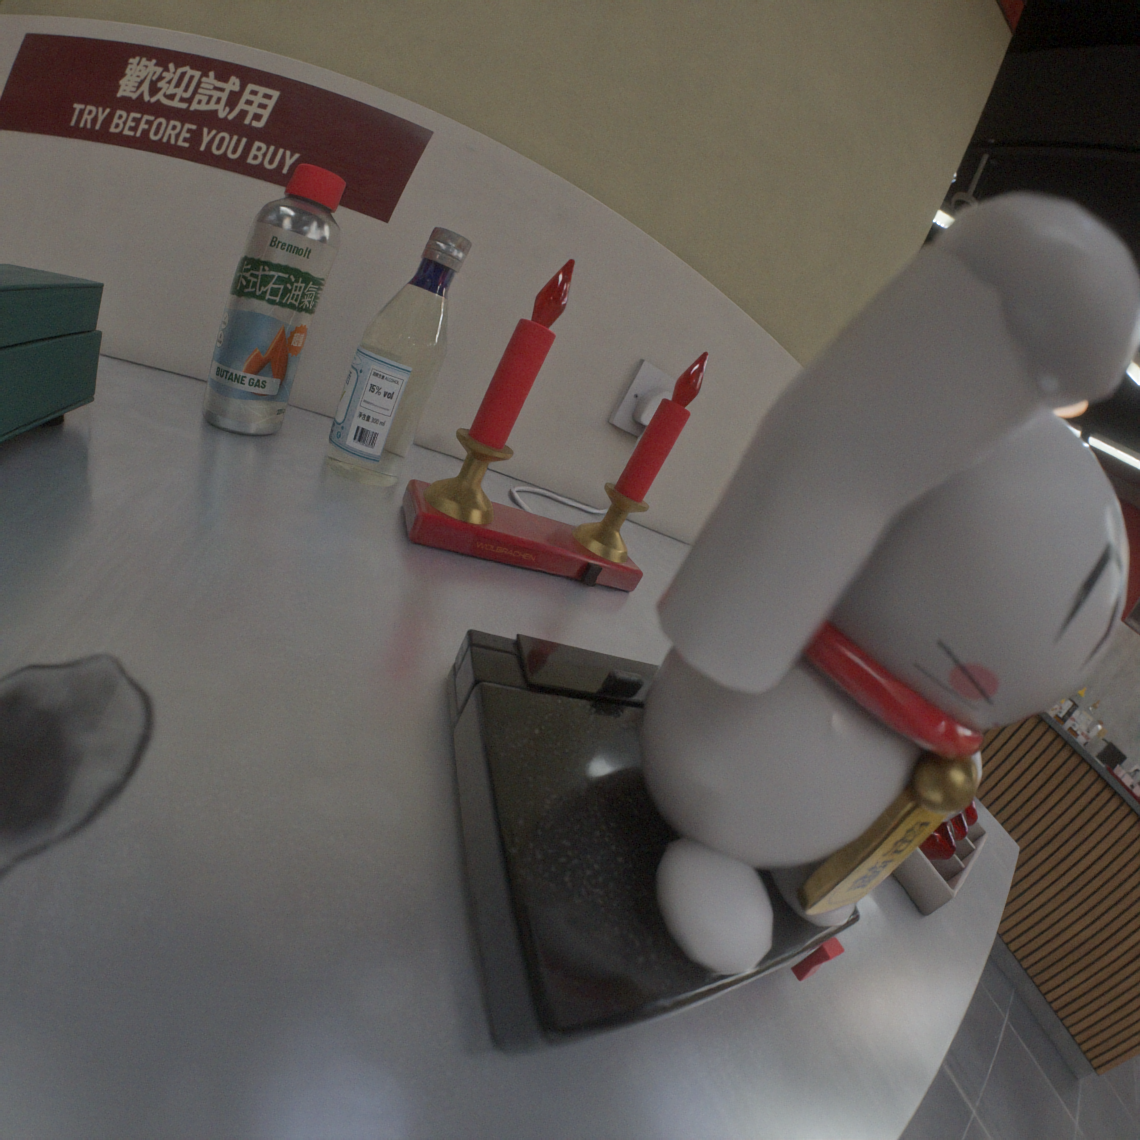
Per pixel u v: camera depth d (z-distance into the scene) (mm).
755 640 59
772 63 296
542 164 333
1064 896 910
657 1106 67
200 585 145
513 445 484
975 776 66
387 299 352
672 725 99
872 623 66
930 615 57
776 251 454
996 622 50
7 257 158
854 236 464
